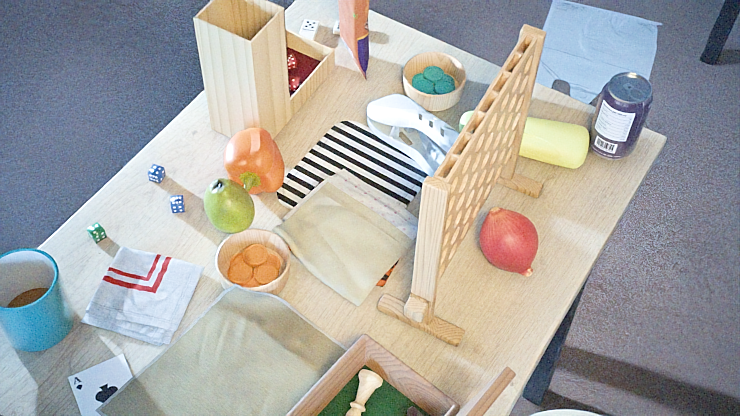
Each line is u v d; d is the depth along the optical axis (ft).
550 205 4.179
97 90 7.936
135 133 7.660
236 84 4.058
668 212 7.302
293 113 4.460
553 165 4.321
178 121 4.430
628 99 4.071
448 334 3.728
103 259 3.950
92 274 3.904
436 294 3.882
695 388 6.405
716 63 8.296
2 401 3.562
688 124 7.861
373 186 4.202
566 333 5.645
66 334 3.711
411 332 3.770
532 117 4.500
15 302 3.736
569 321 5.465
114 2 8.606
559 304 3.869
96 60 8.150
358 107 4.514
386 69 4.675
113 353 3.687
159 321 3.759
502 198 4.197
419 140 4.375
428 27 8.517
